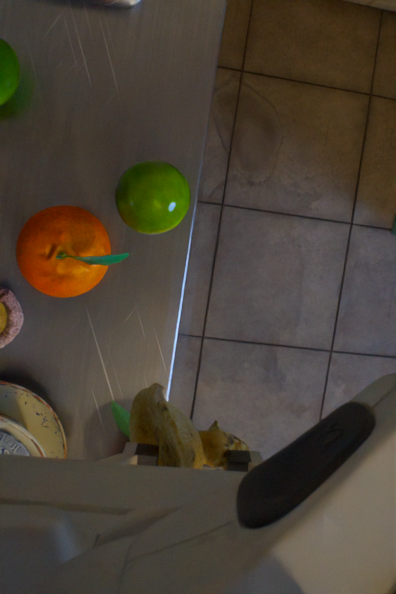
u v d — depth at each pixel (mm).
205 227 1390
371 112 1429
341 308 1449
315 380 1452
